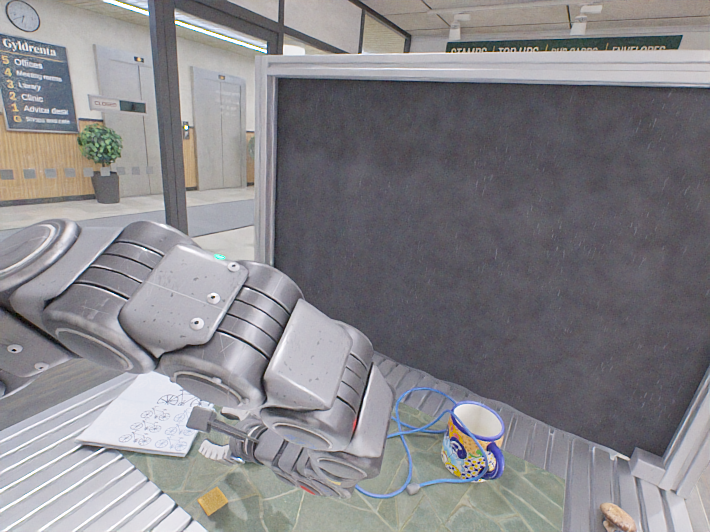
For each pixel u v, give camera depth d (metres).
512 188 0.689
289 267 1.037
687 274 0.588
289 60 0.814
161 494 0.552
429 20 4.057
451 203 0.756
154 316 0.159
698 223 0.566
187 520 0.512
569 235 0.658
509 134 0.669
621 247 0.618
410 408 0.764
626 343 0.653
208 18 2.441
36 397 1.852
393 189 0.818
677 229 0.579
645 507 0.600
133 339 0.161
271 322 0.177
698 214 0.563
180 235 0.190
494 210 0.717
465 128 0.706
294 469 0.362
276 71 0.839
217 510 0.527
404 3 3.614
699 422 0.585
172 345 0.158
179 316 0.161
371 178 0.835
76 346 0.164
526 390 0.771
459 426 0.598
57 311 0.154
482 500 0.582
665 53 0.501
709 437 0.583
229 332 0.164
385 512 0.548
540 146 0.645
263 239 0.996
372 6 3.792
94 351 0.163
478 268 0.761
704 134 0.536
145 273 0.172
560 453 0.690
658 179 0.573
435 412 0.768
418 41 4.724
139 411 0.667
